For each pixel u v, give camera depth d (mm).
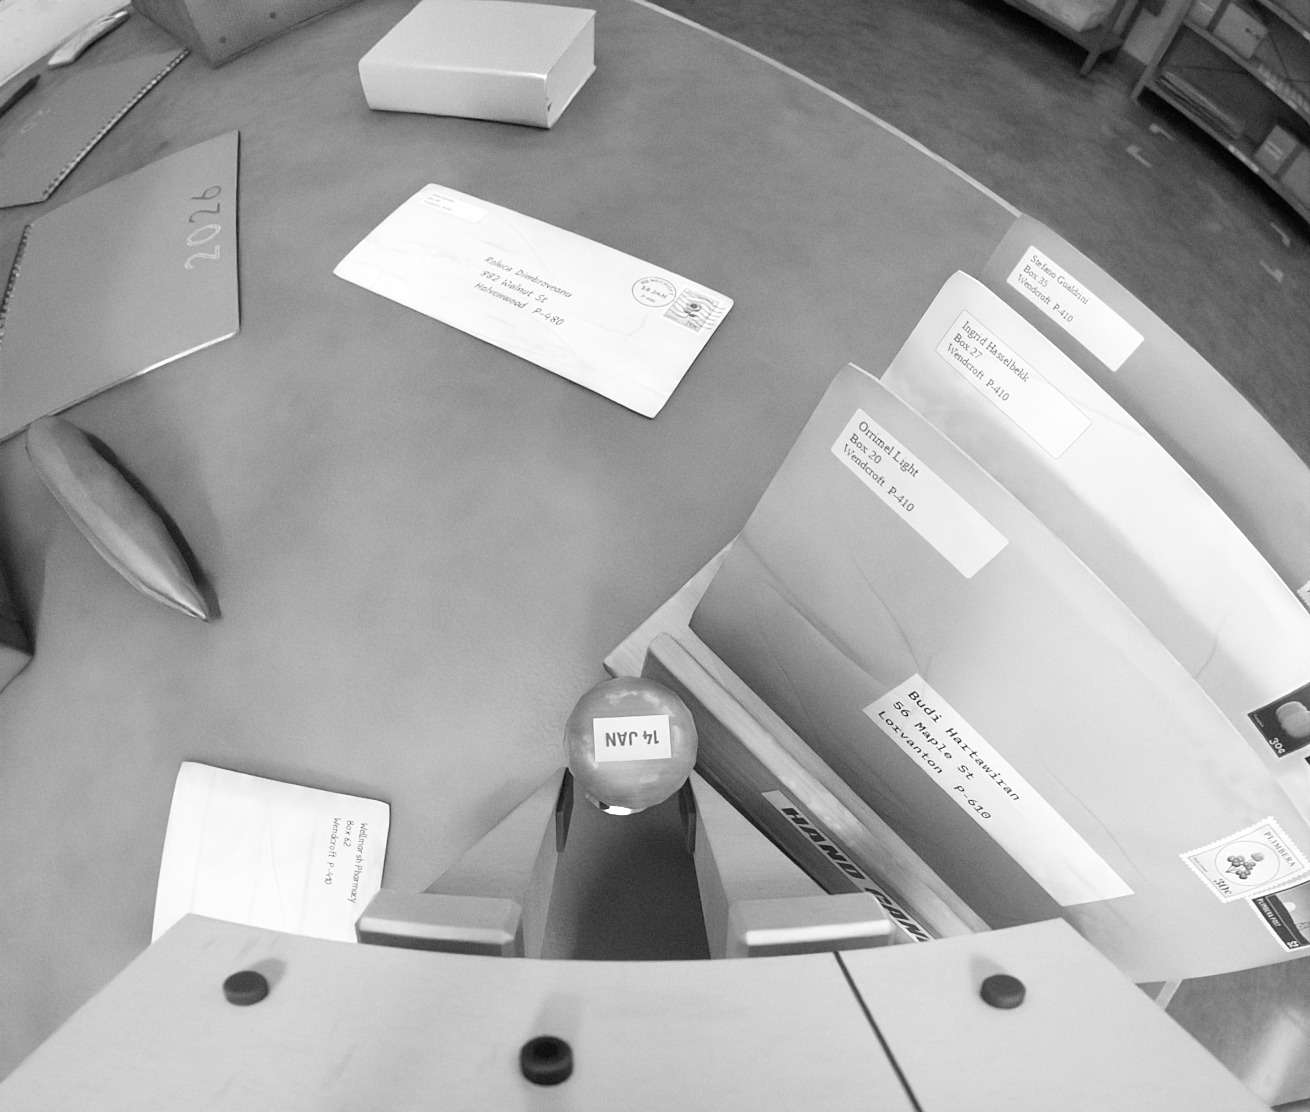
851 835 173
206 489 298
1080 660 142
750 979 78
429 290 350
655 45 487
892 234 401
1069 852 173
